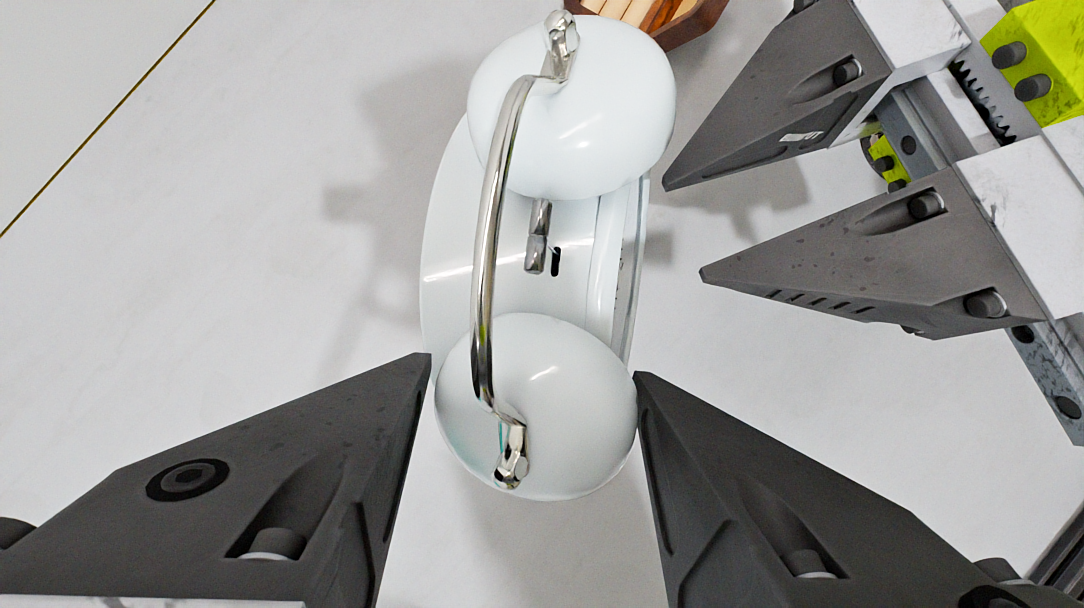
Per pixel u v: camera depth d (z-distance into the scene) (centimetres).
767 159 14.9
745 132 13.5
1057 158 10.5
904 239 11.3
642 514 29.4
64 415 29.7
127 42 28.5
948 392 29.7
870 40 12.2
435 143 30.5
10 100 25.8
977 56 11.6
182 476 5.5
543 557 29.3
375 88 30.6
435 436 29.6
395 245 30.2
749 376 29.8
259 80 30.7
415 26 30.8
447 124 30.5
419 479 29.5
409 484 29.5
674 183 14.5
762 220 30.2
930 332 12.8
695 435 8.2
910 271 11.2
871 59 12.1
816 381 29.8
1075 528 28.9
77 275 30.1
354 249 30.2
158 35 29.7
